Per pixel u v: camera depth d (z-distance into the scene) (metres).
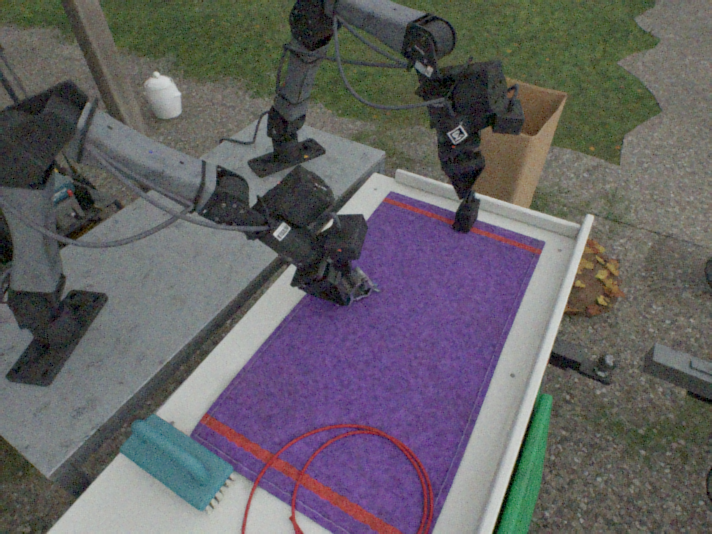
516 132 0.766
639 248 2.188
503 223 0.966
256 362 0.737
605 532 1.370
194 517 0.587
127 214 1.024
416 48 0.711
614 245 2.204
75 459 0.673
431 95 0.749
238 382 0.713
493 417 0.674
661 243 2.207
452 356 0.741
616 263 2.073
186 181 0.593
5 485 1.481
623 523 1.386
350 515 0.582
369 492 0.601
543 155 2.102
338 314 0.801
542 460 0.964
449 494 0.603
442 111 0.756
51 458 0.656
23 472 1.508
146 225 0.998
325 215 0.656
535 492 0.984
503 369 0.729
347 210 1.001
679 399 1.658
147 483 0.616
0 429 0.686
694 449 1.532
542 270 0.873
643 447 1.541
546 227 0.945
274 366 0.732
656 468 1.494
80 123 0.520
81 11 1.593
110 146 0.542
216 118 3.075
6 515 1.420
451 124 0.771
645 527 1.378
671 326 1.877
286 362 0.736
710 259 2.052
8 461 1.533
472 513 0.587
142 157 0.564
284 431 0.658
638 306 1.950
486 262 0.883
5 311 0.839
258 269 0.904
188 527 0.579
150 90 2.932
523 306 0.815
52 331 0.748
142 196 0.549
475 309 0.805
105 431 0.704
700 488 1.451
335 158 1.165
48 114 0.494
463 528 0.575
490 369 0.724
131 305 0.846
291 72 0.927
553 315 0.727
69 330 0.773
